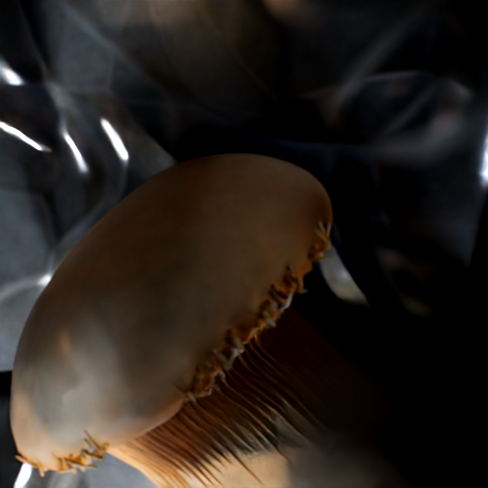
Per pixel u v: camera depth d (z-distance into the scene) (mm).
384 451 93
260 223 80
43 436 80
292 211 83
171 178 90
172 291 75
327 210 88
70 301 82
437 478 97
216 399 85
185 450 87
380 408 97
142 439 85
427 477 96
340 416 91
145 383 74
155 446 86
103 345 76
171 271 76
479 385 105
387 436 95
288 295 76
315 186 91
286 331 91
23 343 91
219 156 94
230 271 75
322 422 90
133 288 77
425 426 103
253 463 87
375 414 95
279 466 88
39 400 81
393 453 94
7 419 98
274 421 87
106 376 75
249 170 89
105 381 75
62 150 114
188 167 92
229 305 74
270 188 85
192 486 90
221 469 88
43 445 81
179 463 87
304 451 89
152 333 74
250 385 87
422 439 99
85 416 76
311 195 88
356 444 91
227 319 74
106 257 82
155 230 80
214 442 86
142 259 78
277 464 88
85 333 78
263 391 87
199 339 73
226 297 74
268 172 89
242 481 88
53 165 115
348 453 91
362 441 92
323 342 98
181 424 84
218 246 77
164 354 73
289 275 77
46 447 80
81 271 84
